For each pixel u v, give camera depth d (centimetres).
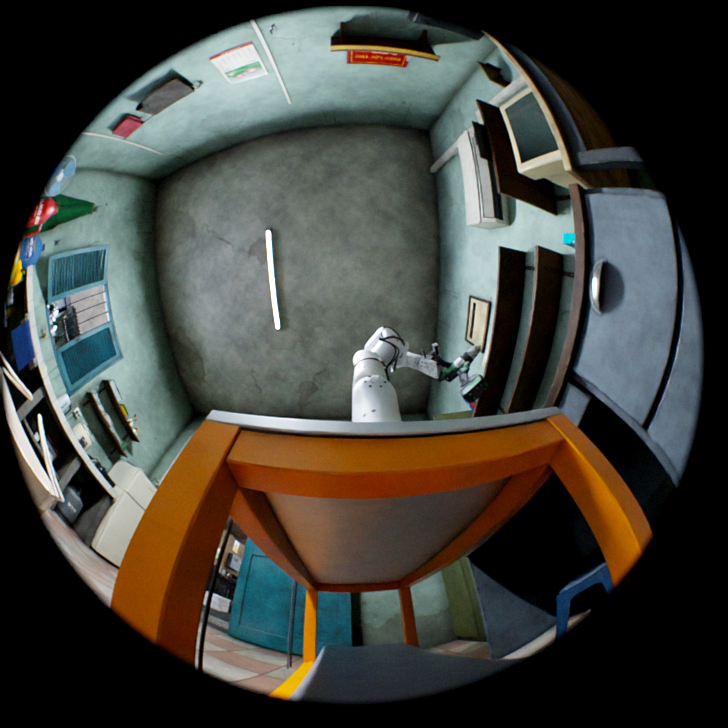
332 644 44.9
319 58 43.1
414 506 21.5
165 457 210.2
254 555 118.3
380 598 90.5
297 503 20.7
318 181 190.3
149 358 213.8
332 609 75.5
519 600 24.7
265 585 91.9
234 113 94.8
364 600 89.6
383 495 14.0
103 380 126.5
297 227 211.8
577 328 25.8
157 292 224.0
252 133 143.5
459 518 24.7
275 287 233.6
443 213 193.5
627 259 10.8
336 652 14.8
